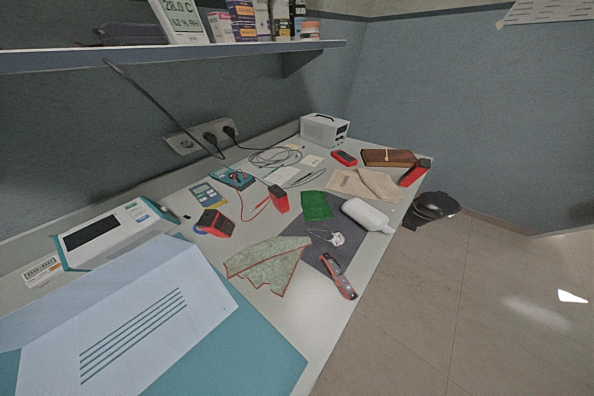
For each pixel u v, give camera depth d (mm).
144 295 345
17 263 395
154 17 341
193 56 263
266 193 577
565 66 645
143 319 314
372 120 1258
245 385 250
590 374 730
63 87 311
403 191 560
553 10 579
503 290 981
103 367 269
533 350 791
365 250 407
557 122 759
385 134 1282
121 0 302
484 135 943
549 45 632
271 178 639
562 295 952
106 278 311
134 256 320
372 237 433
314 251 409
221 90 526
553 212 1031
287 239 420
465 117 932
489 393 700
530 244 1189
